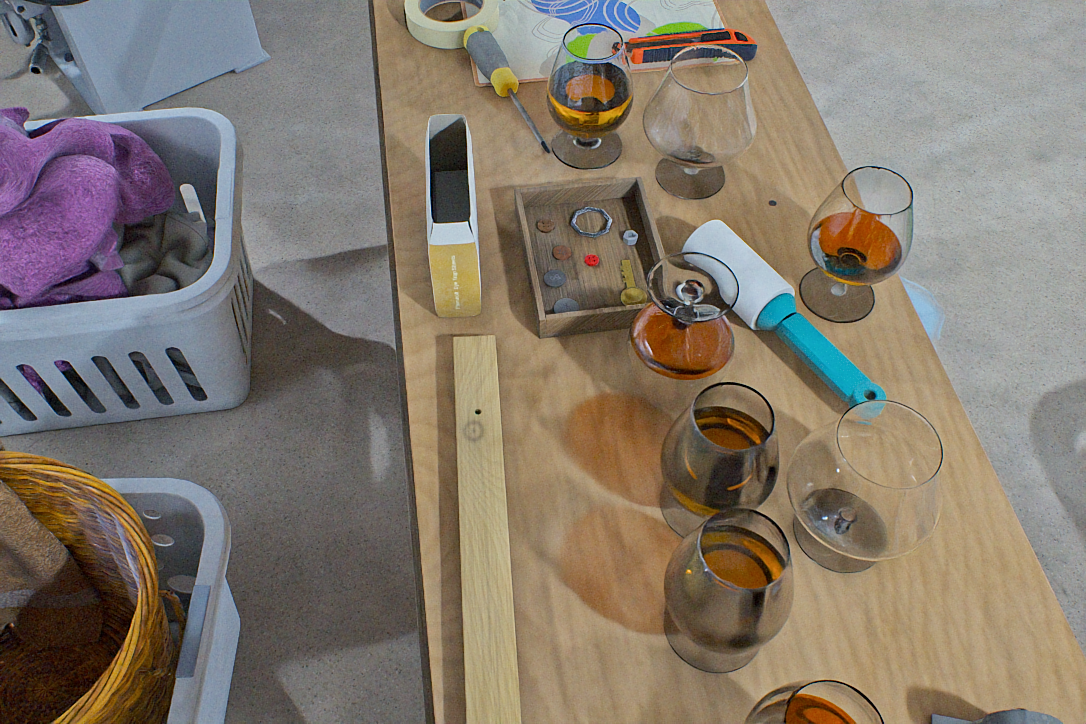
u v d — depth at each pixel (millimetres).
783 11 2627
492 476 785
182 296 1512
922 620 737
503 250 955
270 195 2193
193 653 1230
